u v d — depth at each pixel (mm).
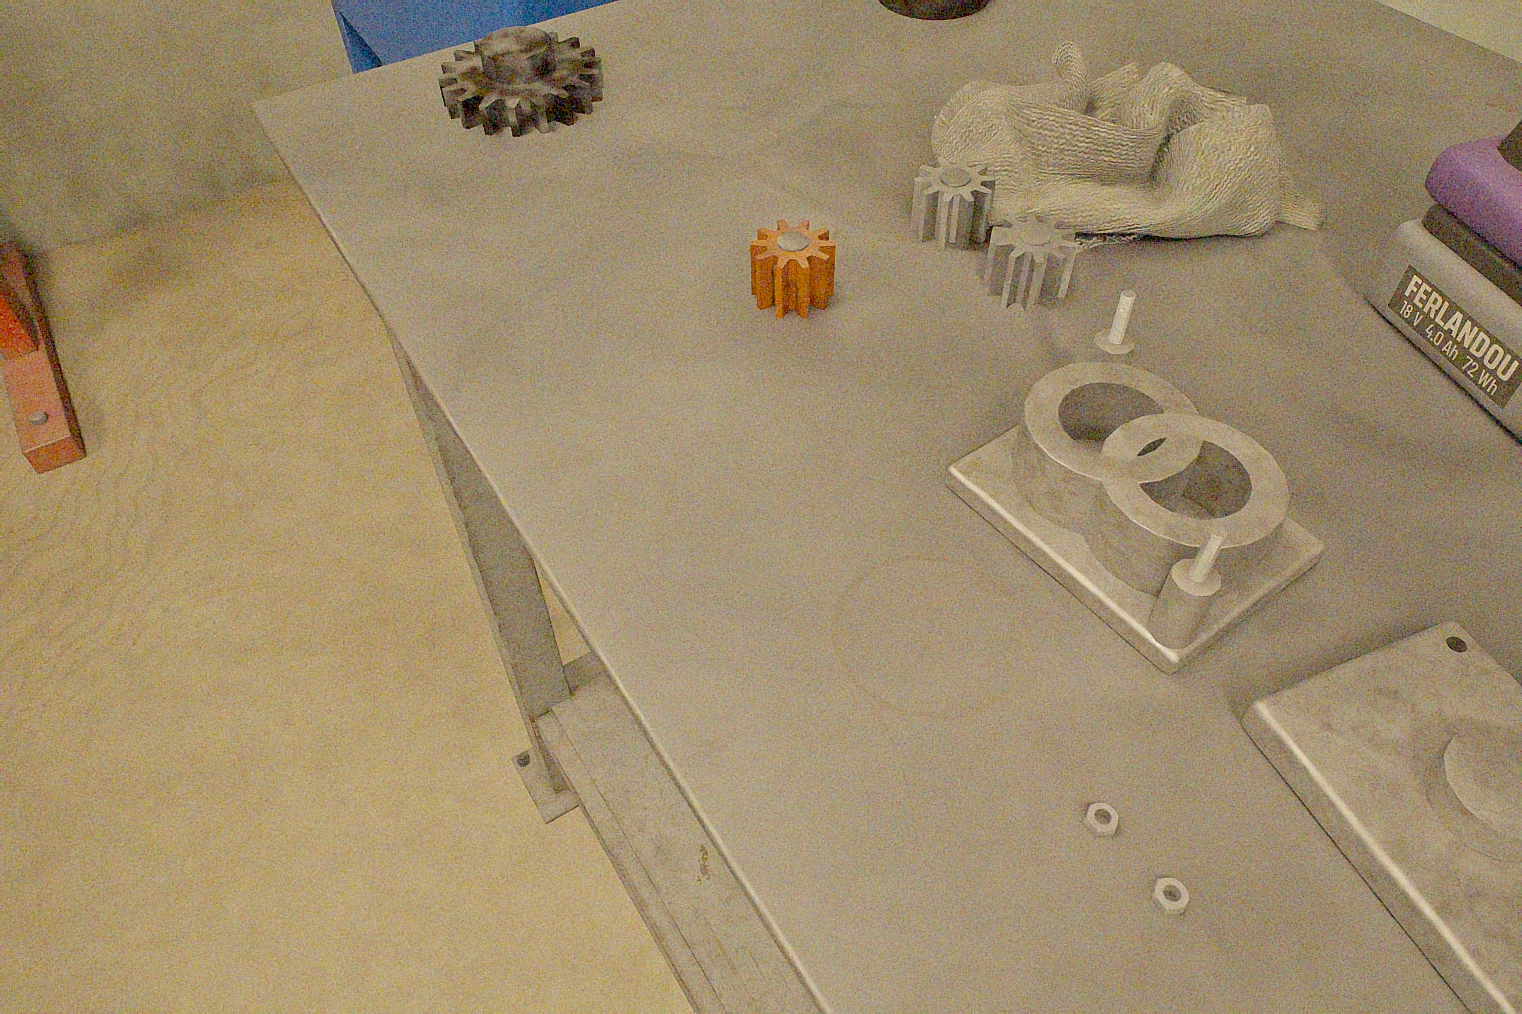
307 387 1768
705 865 1035
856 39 722
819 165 620
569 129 651
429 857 1236
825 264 513
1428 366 499
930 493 452
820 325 525
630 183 611
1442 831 335
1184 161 548
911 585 420
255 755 1325
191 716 1363
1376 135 633
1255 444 407
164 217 2098
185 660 1419
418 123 658
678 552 433
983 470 444
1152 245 565
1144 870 344
